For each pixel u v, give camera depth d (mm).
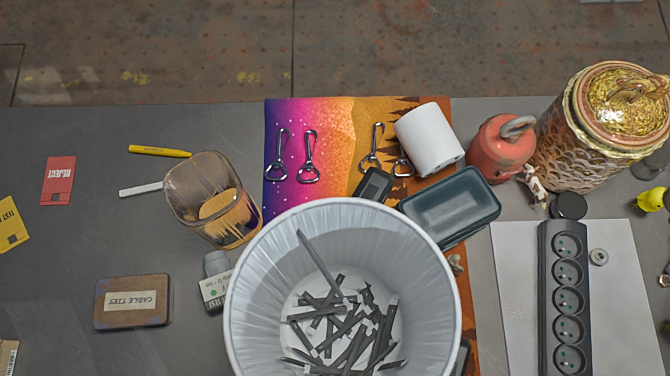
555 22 1928
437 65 1863
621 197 816
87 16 1950
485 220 755
